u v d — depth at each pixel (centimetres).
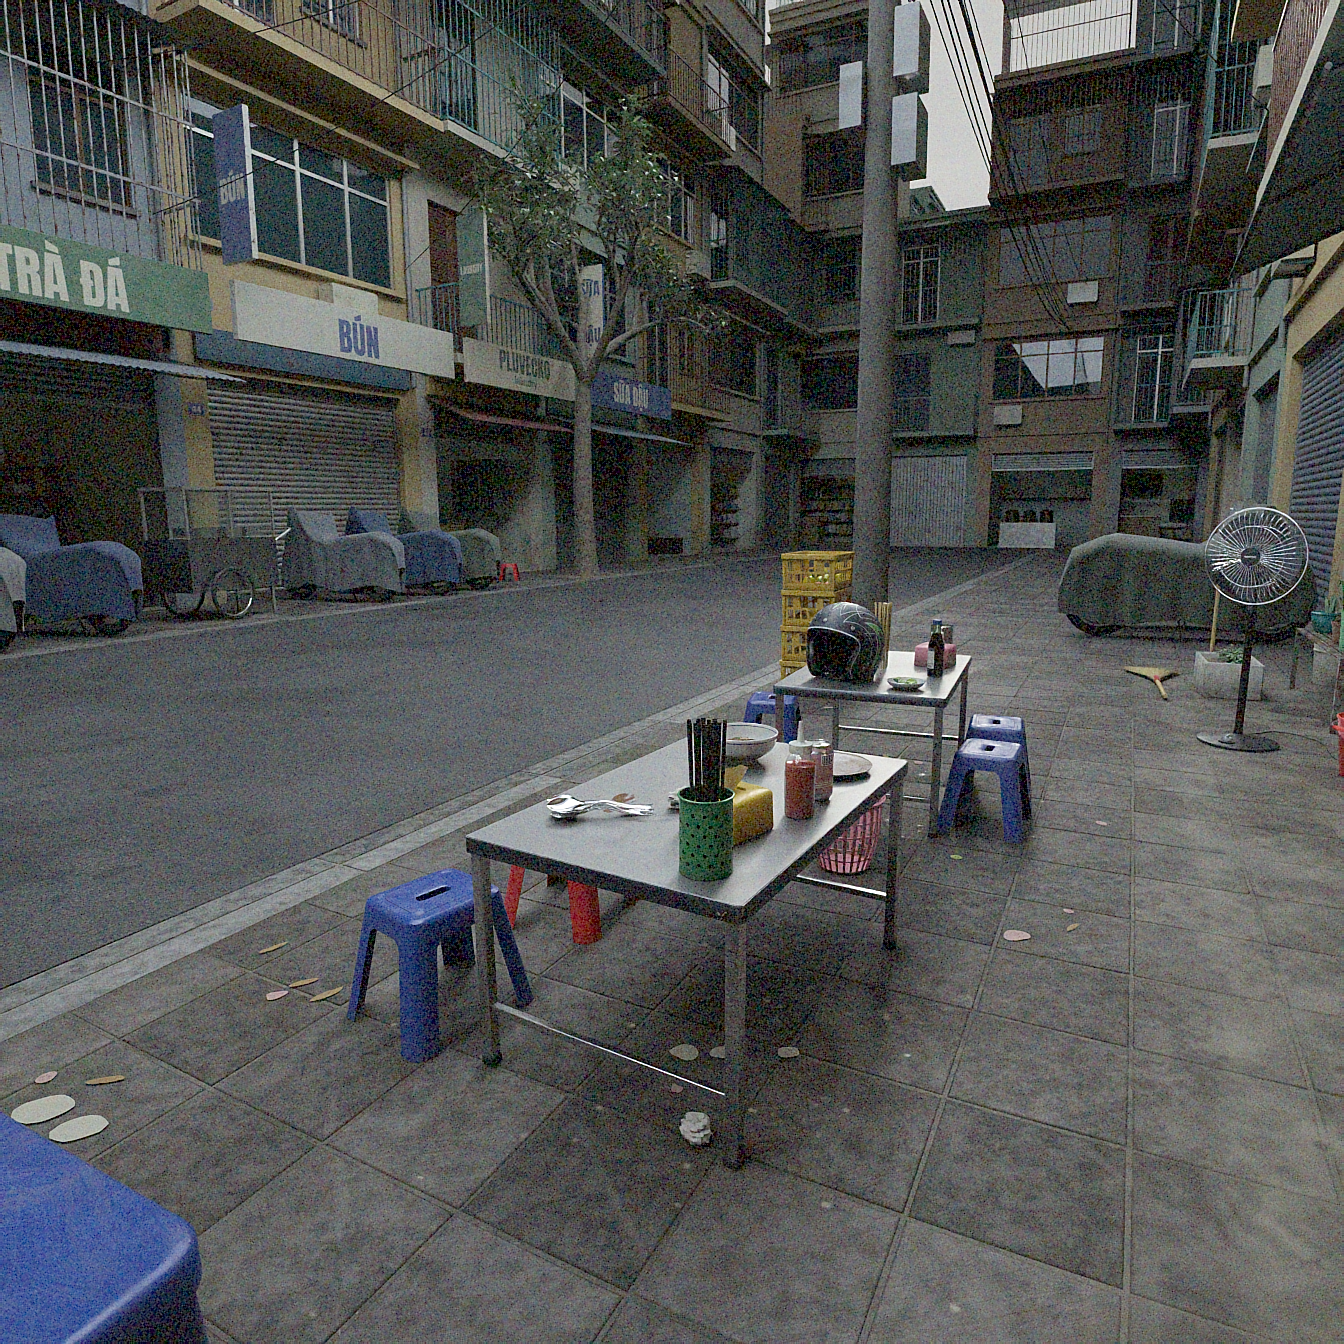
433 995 162.7
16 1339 59.1
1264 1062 157.4
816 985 186.9
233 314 907.4
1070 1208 124.8
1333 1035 164.8
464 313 1204.1
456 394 1327.0
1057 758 357.2
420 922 162.2
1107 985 184.6
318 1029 170.7
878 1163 134.7
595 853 143.8
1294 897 225.3
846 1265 115.9
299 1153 136.9
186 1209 125.0
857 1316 108.2
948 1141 139.2
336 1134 141.7
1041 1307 108.7
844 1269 115.2
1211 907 220.8
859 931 211.0
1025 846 264.3
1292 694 477.5
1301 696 473.5
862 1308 109.3
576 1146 138.8
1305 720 417.4
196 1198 127.1
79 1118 143.3
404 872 247.1
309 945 204.7
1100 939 205.1
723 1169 133.8
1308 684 505.6
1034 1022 172.0
